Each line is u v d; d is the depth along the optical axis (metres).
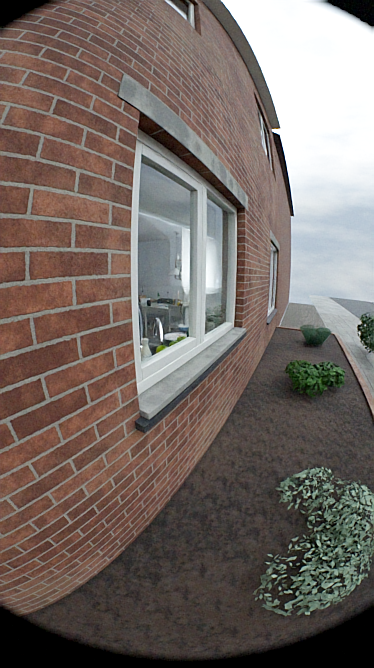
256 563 0.505
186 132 0.710
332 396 1.965
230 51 1.152
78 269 0.436
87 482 0.472
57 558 0.285
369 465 0.931
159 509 0.874
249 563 0.513
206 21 0.570
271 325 3.999
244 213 1.594
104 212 0.470
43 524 0.302
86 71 0.253
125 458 0.627
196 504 0.942
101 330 0.517
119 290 0.558
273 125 3.776
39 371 0.369
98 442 0.520
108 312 0.532
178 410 0.937
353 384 2.133
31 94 0.185
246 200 1.603
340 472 0.980
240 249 1.675
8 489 0.253
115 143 0.438
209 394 1.280
